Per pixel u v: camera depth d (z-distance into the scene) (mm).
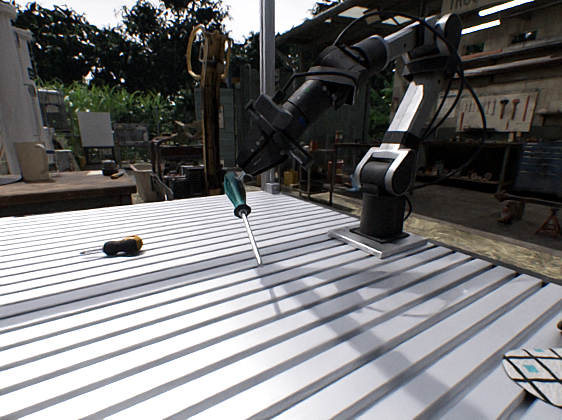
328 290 416
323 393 251
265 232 658
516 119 5222
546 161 4610
